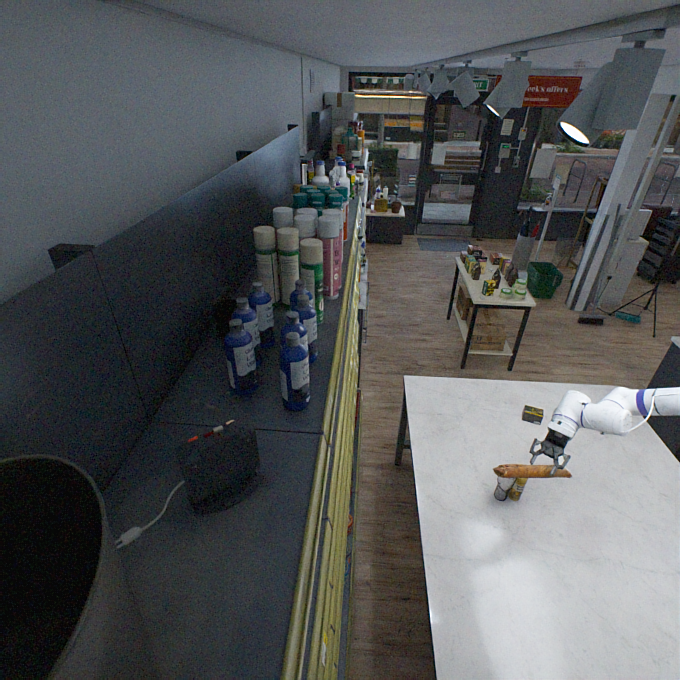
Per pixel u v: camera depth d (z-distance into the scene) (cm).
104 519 34.3
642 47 91.8
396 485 272.0
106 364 69.7
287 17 108.3
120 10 85.4
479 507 172.2
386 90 590.7
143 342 81.1
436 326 448.1
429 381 243.6
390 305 487.7
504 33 135.0
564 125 109.1
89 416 66.1
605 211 423.9
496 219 681.7
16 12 61.2
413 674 185.4
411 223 697.9
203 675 49.1
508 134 612.1
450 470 188.3
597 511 171.4
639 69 92.4
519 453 197.6
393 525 247.6
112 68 83.8
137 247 77.2
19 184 63.2
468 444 201.9
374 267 584.6
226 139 150.3
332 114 414.3
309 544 64.2
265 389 94.4
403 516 252.7
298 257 119.6
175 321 94.3
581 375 377.4
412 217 692.2
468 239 693.6
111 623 32.8
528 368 385.3
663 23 83.0
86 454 65.8
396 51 239.6
